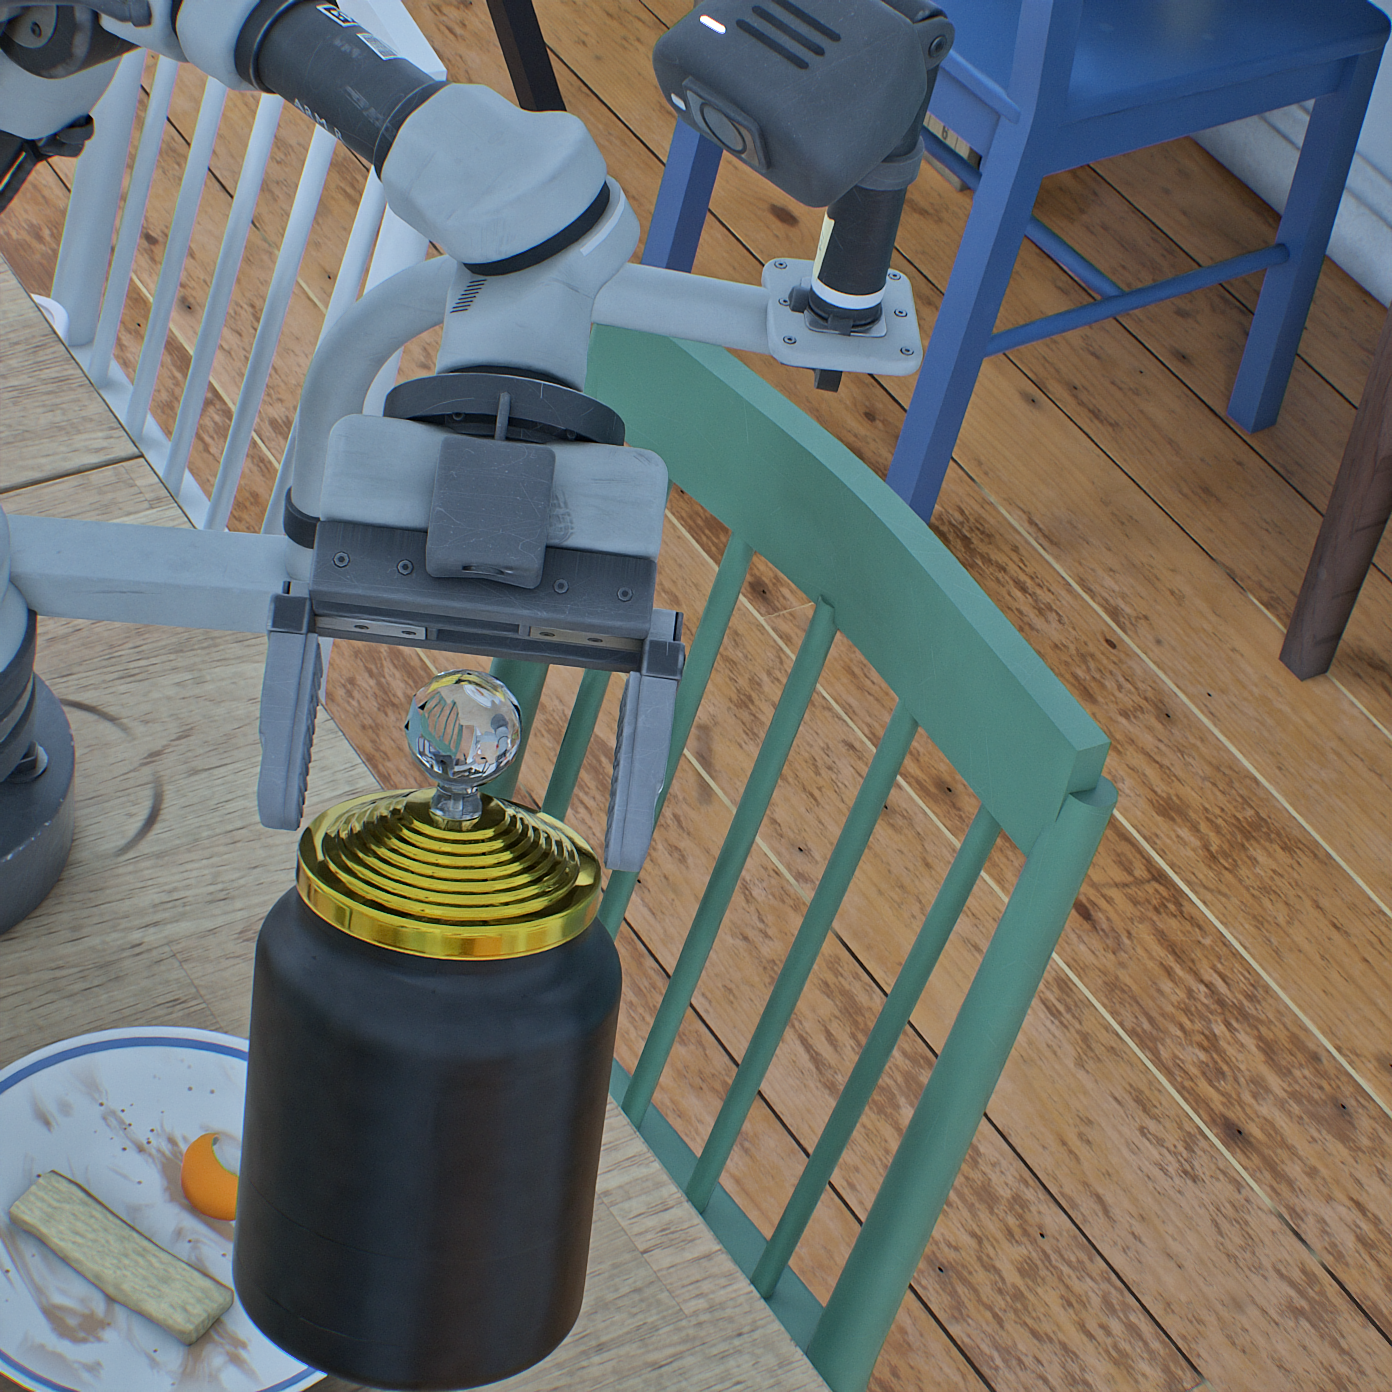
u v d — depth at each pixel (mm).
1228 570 2955
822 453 1536
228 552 1389
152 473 1648
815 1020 2466
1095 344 3188
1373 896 2666
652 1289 1318
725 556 1612
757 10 1152
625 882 1724
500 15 3227
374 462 909
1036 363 3147
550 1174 916
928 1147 1551
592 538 910
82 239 2142
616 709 2688
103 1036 1344
